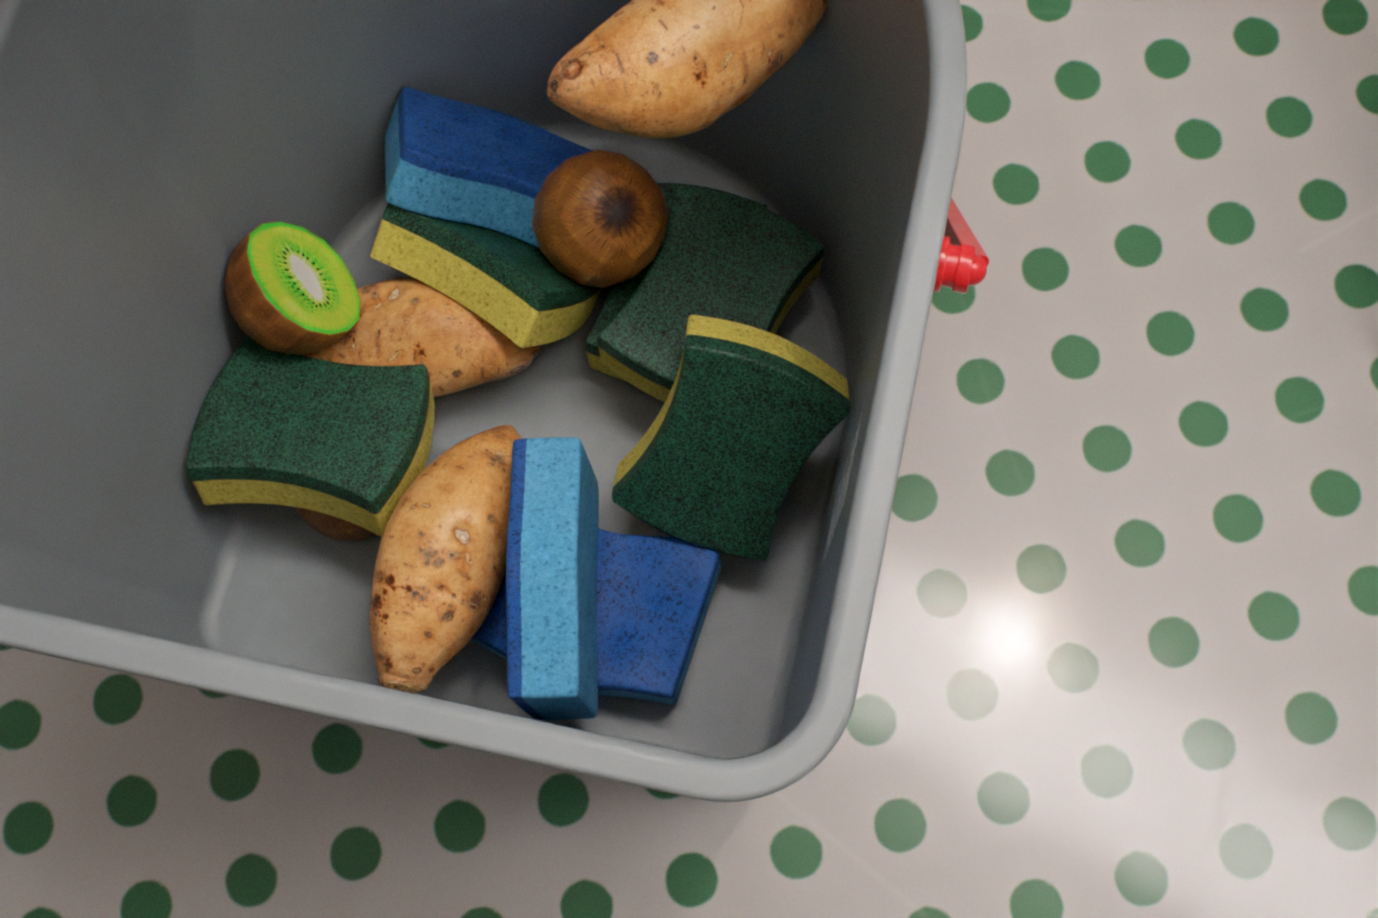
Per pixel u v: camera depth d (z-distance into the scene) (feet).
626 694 2.123
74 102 1.694
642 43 1.710
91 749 2.205
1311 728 2.149
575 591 1.881
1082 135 2.428
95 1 1.691
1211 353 2.314
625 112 1.731
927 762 2.155
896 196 1.745
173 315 1.994
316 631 2.229
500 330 2.144
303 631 2.230
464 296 2.159
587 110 1.728
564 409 2.314
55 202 1.693
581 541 1.931
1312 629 2.189
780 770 1.308
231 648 2.227
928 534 2.250
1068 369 2.316
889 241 1.786
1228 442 2.273
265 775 2.185
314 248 2.152
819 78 1.970
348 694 1.341
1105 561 2.229
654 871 2.127
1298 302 2.333
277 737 2.200
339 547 2.265
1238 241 2.365
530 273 2.123
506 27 2.200
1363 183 2.385
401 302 2.169
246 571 2.260
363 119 2.249
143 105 1.830
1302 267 2.349
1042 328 2.336
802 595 2.213
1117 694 2.173
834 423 2.007
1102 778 2.140
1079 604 2.212
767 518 2.089
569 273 2.140
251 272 2.035
